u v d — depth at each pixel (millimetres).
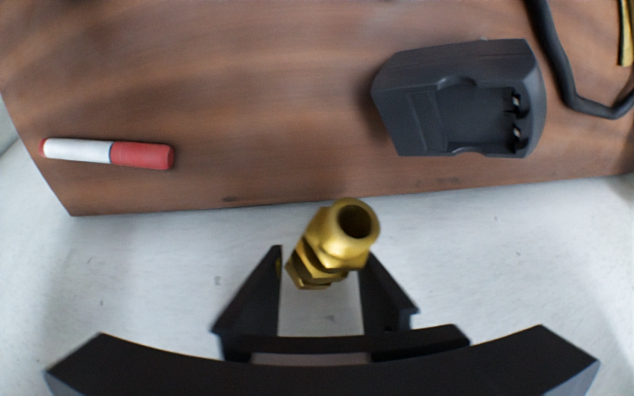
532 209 206
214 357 127
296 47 130
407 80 106
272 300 92
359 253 88
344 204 89
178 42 118
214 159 177
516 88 76
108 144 144
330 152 182
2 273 138
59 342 109
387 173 200
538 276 153
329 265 88
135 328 134
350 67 141
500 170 207
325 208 101
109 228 202
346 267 90
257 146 174
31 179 282
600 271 141
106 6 90
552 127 175
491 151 108
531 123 83
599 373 79
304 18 119
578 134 181
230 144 170
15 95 101
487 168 204
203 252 186
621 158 211
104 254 179
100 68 116
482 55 91
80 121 136
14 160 364
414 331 51
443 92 105
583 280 140
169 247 188
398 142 135
